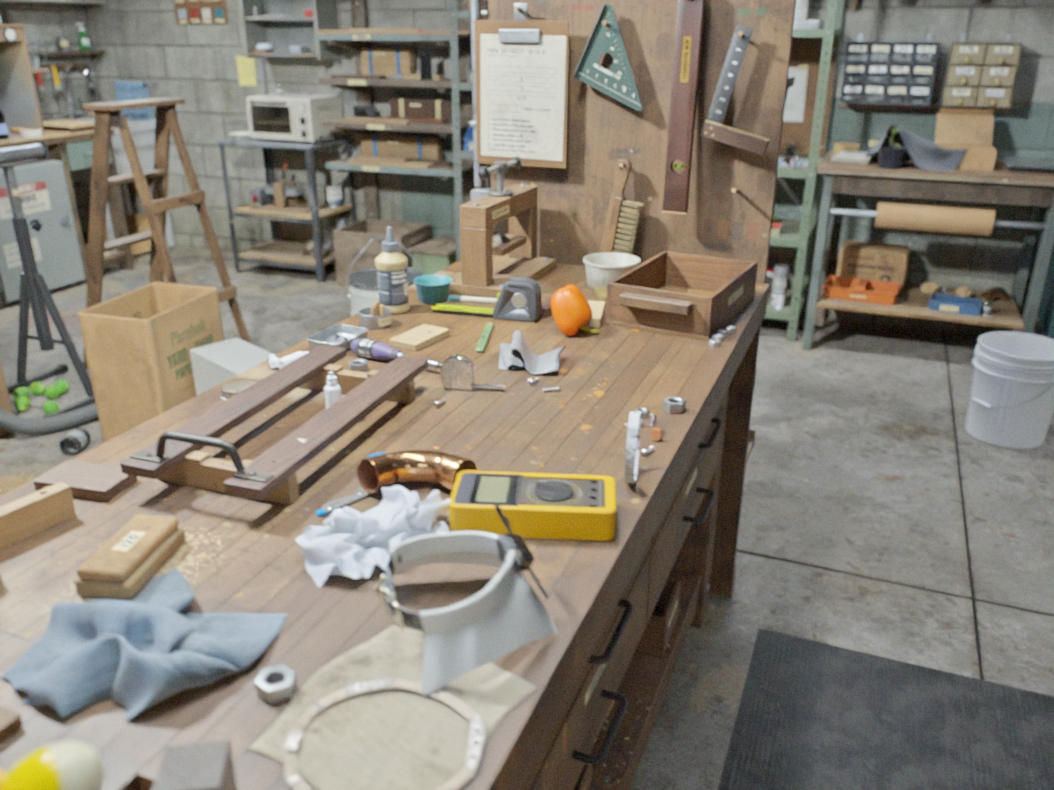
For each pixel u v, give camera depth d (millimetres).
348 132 5349
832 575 2471
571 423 1298
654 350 1594
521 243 2025
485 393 1404
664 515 1508
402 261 1757
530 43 1980
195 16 5450
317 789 671
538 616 834
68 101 5676
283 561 960
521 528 1001
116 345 3000
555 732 1048
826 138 4316
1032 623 2274
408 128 4792
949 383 3845
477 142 2114
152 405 3053
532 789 991
